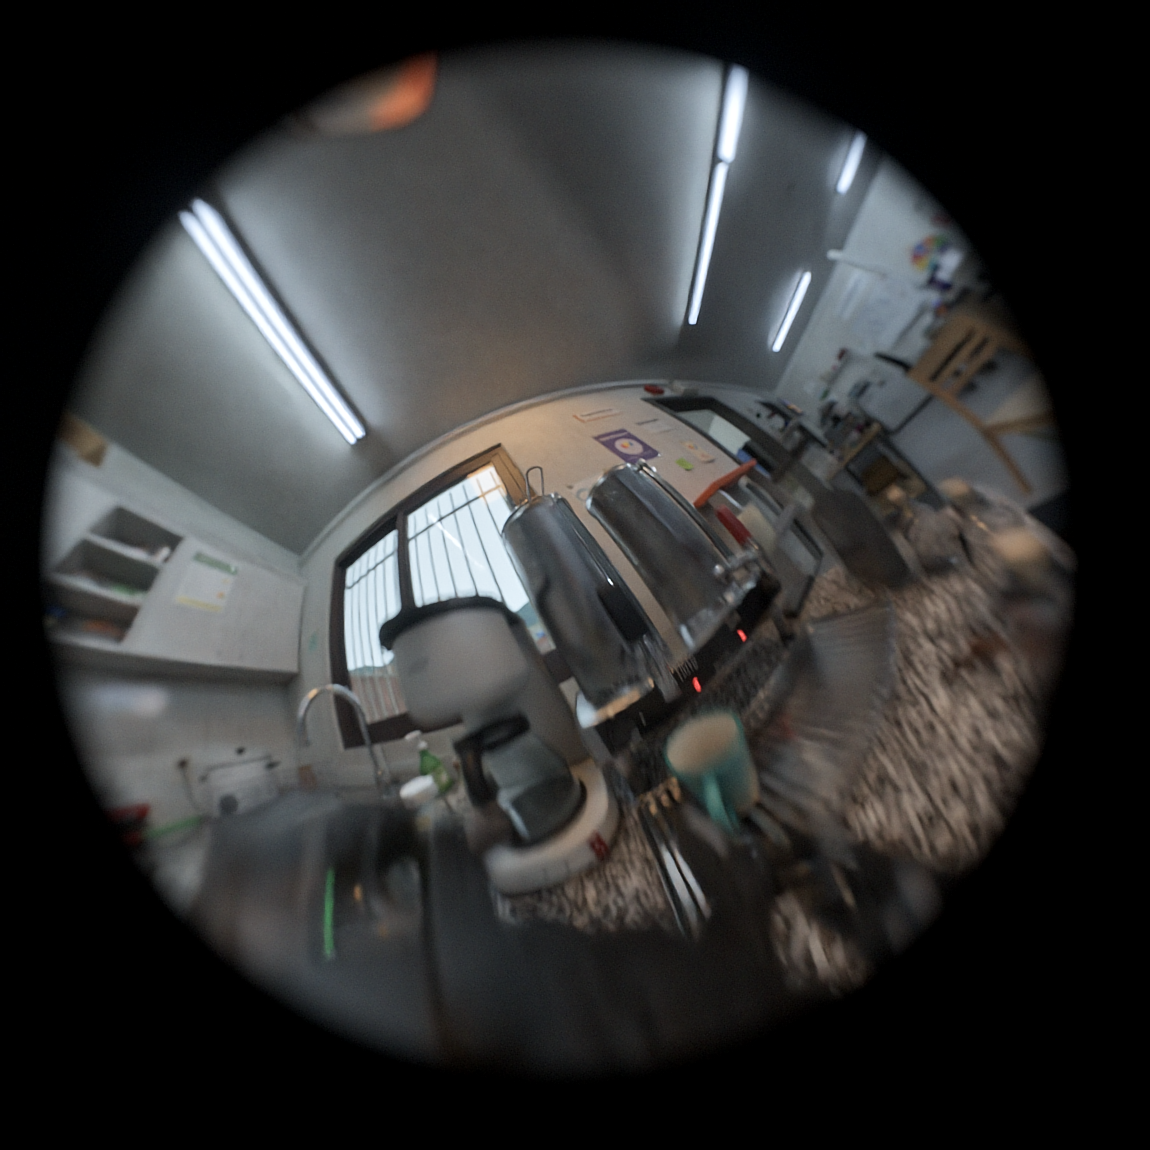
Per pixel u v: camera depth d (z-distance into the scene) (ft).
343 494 2.611
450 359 2.060
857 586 0.268
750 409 3.813
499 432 3.082
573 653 0.758
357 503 2.787
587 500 1.233
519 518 1.002
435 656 0.468
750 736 0.296
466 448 2.982
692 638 0.665
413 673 0.434
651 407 3.249
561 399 3.580
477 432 3.228
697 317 2.140
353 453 2.234
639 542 0.986
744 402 4.131
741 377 4.599
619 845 0.207
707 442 2.617
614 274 1.363
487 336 1.992
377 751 1.019
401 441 2.774
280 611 1.346
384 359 1.421
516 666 0.611
